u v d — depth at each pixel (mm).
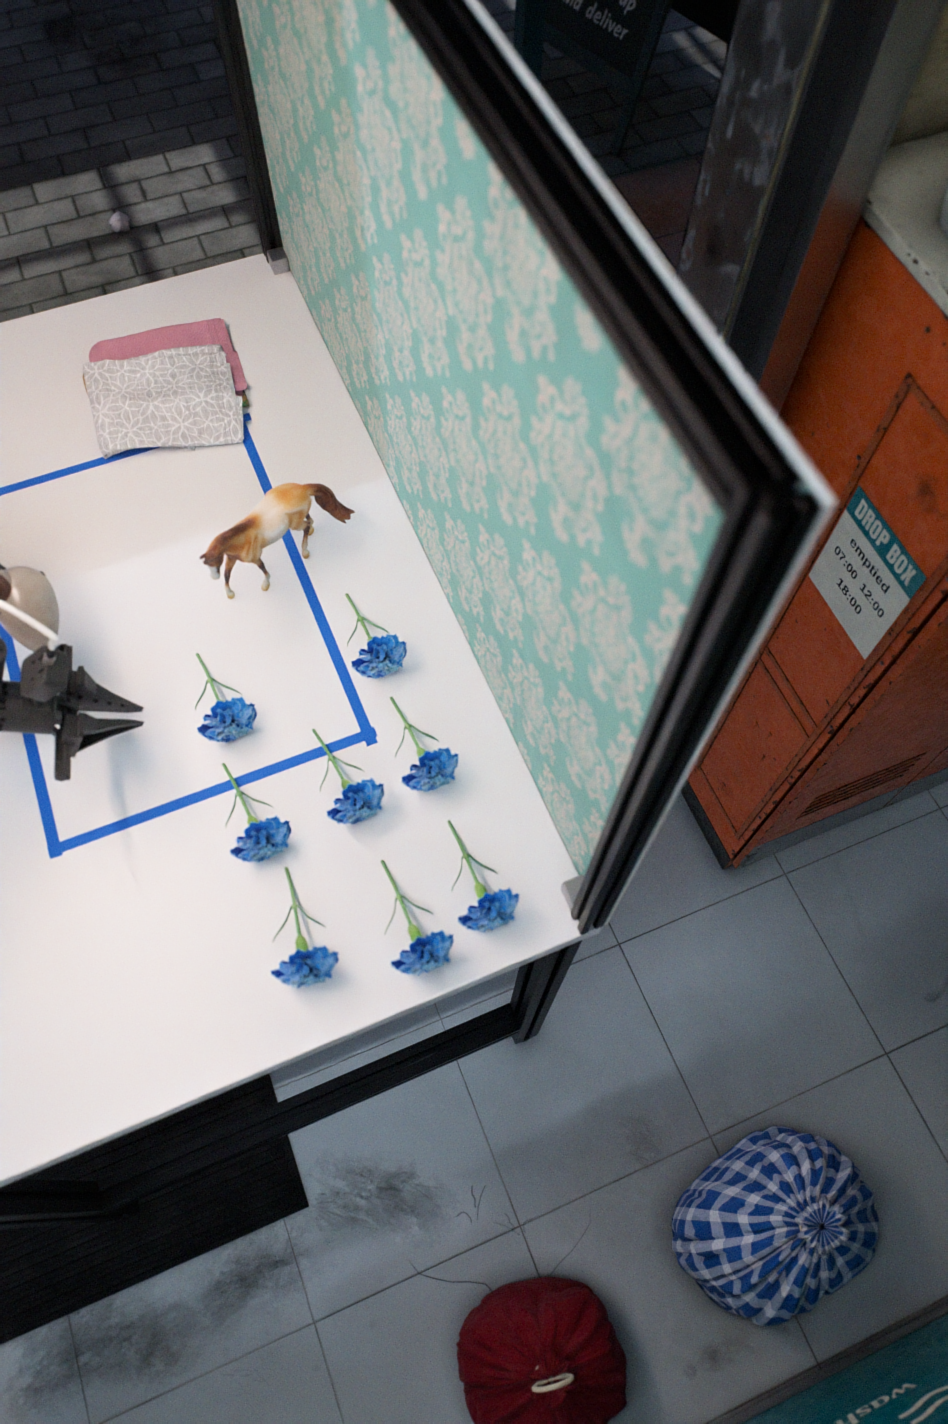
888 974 2036
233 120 3230
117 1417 1684
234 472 1429
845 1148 1888
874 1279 1792
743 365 1320
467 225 757
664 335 501
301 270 1518
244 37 1308
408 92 778
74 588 1337
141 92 3287
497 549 1005
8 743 1234
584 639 841
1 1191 1289
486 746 1242
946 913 2095
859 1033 1983
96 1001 1097
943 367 1034
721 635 529
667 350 487
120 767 1222
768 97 1019
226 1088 1073
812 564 1394
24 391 1490
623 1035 1974
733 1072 1946
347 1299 1766
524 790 1217
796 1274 1528
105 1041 1079
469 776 1224
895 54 883
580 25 3072
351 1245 1803
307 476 1427
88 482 1416
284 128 1270
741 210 1128
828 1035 1980
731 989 2017
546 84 3341
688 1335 1749
